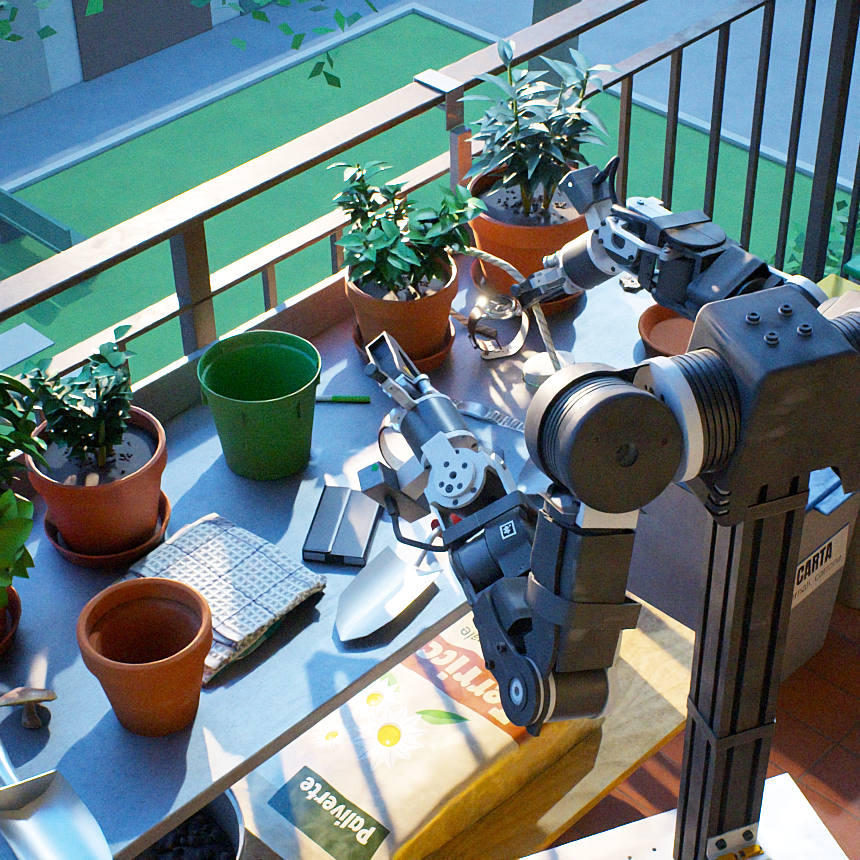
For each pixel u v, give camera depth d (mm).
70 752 1622
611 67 1994
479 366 2077
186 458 1953
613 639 1462
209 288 2026
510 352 2093
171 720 1620
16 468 1675
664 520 2659
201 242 1985
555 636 1442
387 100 2150
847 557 2889
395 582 1786
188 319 2039
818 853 1972
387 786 2129
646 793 2652
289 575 1760
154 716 1607
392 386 1625
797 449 1445
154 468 1765
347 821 2105
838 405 1432
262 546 1790
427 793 2117
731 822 1769
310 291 2098
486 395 2033
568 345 2107
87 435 1736
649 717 2344
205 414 2014
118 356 1733
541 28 2296
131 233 1922
